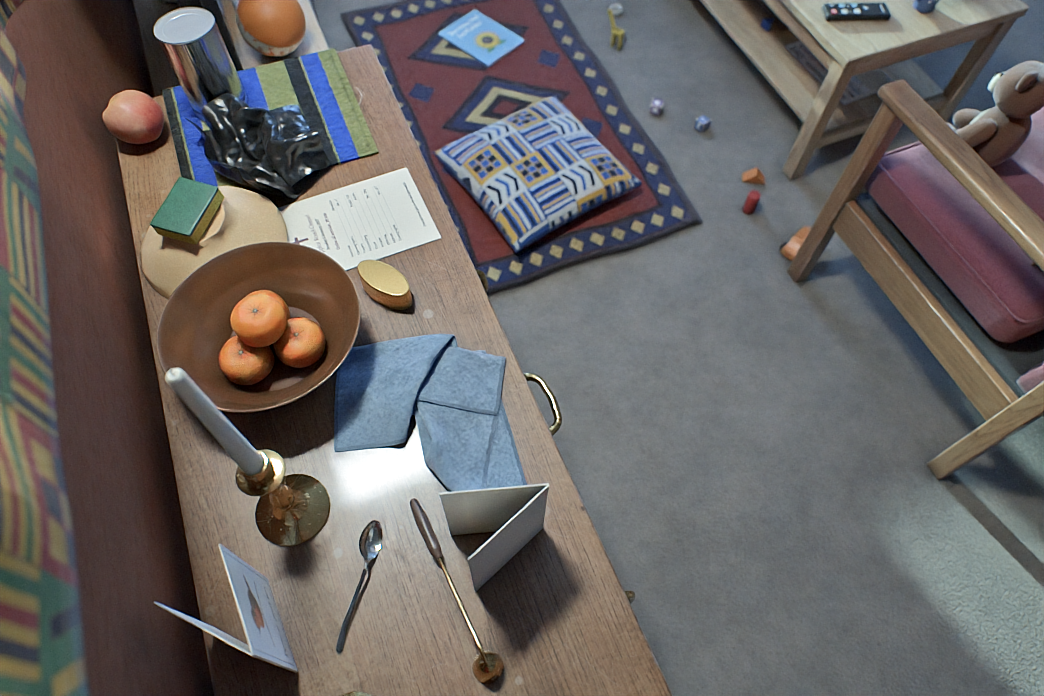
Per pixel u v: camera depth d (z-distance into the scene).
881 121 1.491
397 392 0.873
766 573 1.575
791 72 2.180
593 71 2.374
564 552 0.801
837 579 1.571
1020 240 1.271
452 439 0.858
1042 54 2.468
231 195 0.978
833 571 1.579
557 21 2.502
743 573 1.574
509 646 0.751
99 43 1.311
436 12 2.522
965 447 1.570
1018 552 1.607
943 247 1.508
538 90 2.331
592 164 2.012
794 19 1.930
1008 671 1.483
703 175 2.163
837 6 1.849
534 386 1.797
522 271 1.962
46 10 1.046
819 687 1.462
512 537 0.725
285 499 0.767
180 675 0.706
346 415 0.877
